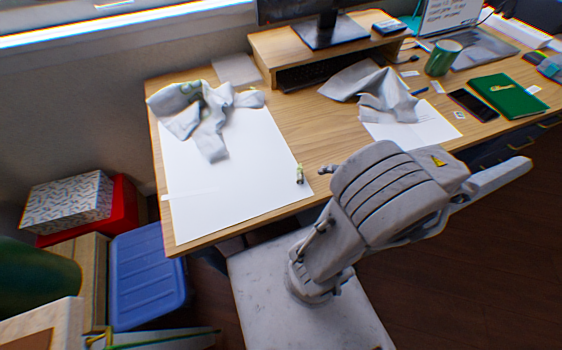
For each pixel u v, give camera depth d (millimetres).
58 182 1045
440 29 946
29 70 740
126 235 1039
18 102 798
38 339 293
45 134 918
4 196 1072
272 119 727
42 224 952
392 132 688
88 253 968
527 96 736
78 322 323
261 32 842
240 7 789
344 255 235
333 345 447
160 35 787
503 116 714
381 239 173
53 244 1016
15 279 667
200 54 896
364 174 181
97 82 840
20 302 687
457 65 842
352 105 757
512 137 867
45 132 911
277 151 656
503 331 1019
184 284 928
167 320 1069
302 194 579
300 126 710
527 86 790
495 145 867
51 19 702
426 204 158
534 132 956
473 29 980
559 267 1157
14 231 1083
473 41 926
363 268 1174
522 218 1300
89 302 868
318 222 264
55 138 945
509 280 1130
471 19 969
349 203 192
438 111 733
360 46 782
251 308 486
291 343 451
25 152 945
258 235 1280
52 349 289
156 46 819
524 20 1034
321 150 657
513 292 1101
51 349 289
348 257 257
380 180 174
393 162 178
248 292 502
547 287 1109
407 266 1175
